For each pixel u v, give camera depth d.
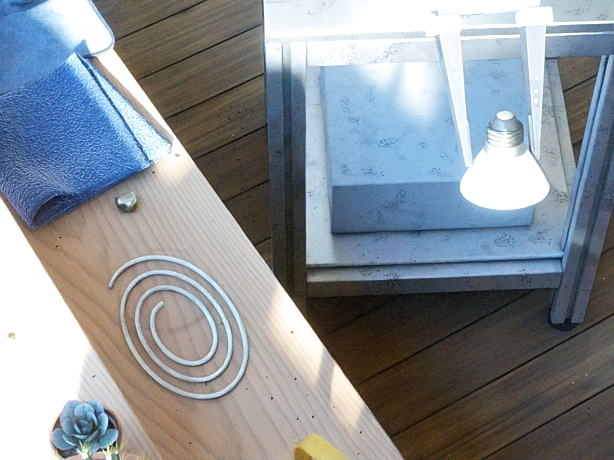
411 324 2.116
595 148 1.792
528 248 2.002
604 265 2.167
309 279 1.990
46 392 1.212
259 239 2.192
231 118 2.310
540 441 2.020
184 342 1.422
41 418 1.199
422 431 2.028
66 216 1.498
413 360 2.086
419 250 2.001
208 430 1.373
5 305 1.255
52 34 1.614
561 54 1.664
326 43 1.634
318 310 2.128
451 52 1.152
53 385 1.215
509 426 2.032
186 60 2.371
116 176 1.507
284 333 1.426
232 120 2.308
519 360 2.085
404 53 1.651
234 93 2.335
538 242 2.007
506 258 1.999
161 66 2.364
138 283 1.456
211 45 2.387
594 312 2.126
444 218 1.998
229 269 1.464
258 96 2.332
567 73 2.354
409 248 2.003
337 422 1.377
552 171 2.069
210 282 1.454
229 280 1.458
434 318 2.121
